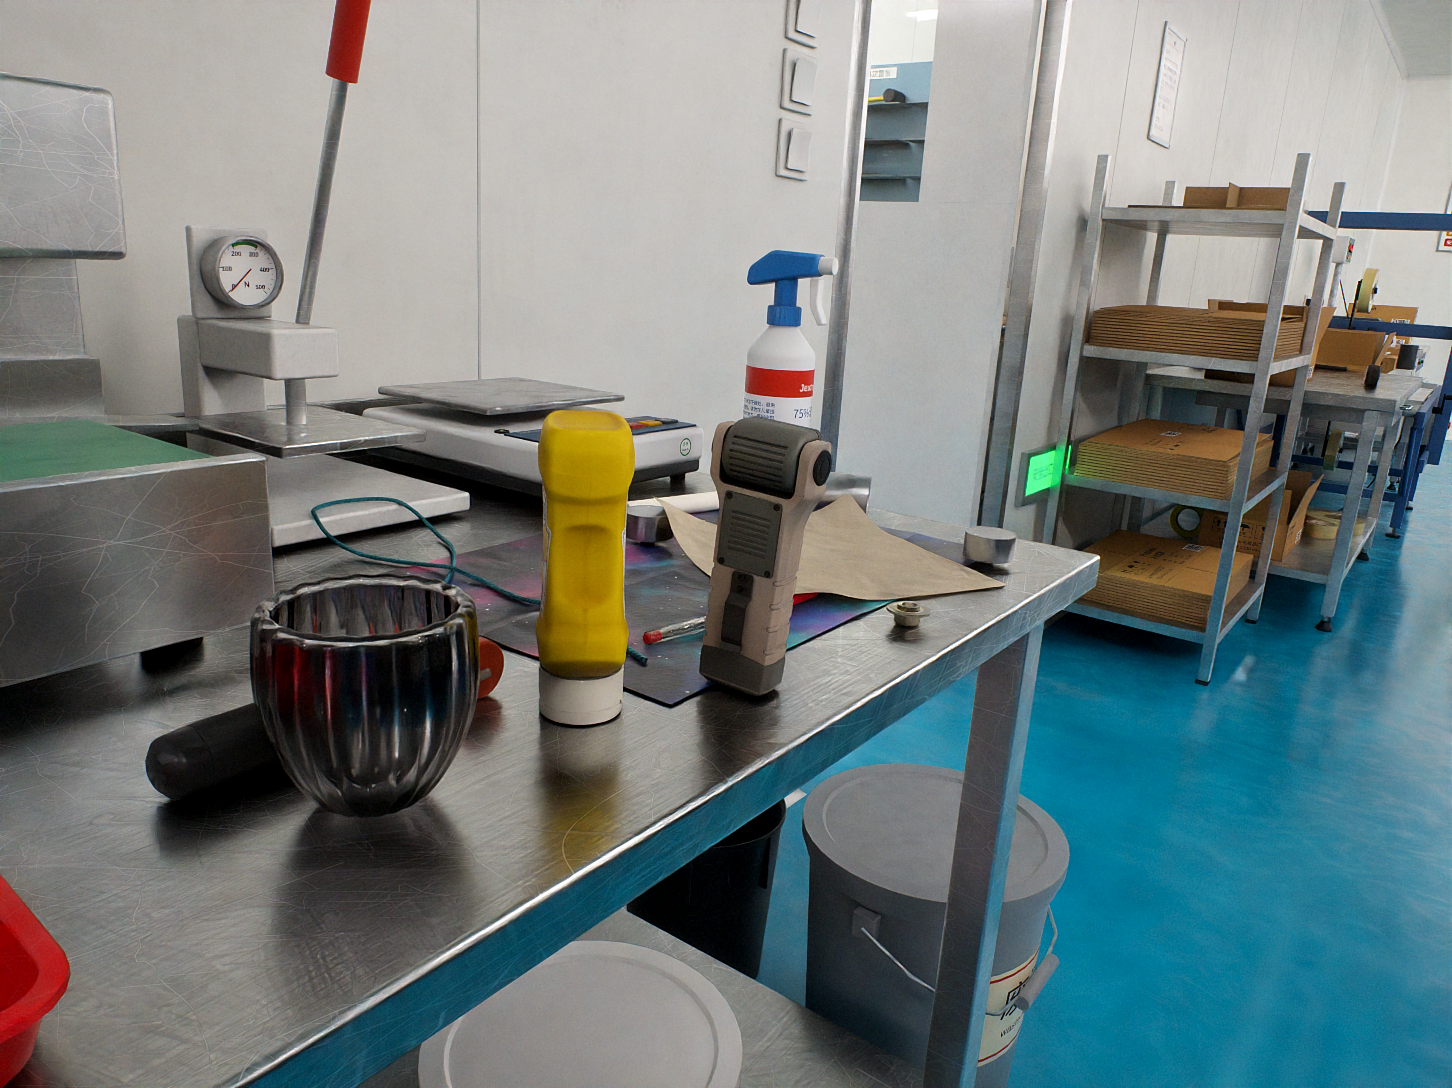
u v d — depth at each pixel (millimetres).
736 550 524
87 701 489
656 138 1384
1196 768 2270
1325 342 4257
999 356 4225
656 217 1416
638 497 974
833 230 1786
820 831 1223
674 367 1514
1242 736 2448
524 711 508
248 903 349
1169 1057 1409
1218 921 1721
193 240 832
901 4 4202
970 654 661
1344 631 3270
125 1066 278
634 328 1426
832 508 912
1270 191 2909
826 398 1883
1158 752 2338
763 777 475
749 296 1627
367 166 1051
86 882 355
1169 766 2272
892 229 2706
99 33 834
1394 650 3119
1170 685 2738
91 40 830
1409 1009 1531
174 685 513
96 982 308
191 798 411
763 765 473
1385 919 1753
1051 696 2618
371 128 1046
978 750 895
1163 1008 1505
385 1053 317
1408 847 1990
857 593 713
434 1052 1002
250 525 544
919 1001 1155
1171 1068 1389
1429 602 3647
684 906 1398
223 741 410
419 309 1137
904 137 4286
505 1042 1026
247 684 519
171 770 396
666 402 1515
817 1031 1086
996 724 880
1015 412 2667
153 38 867
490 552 765
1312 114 5164
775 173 1616
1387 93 7335
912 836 1232
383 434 818
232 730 416
